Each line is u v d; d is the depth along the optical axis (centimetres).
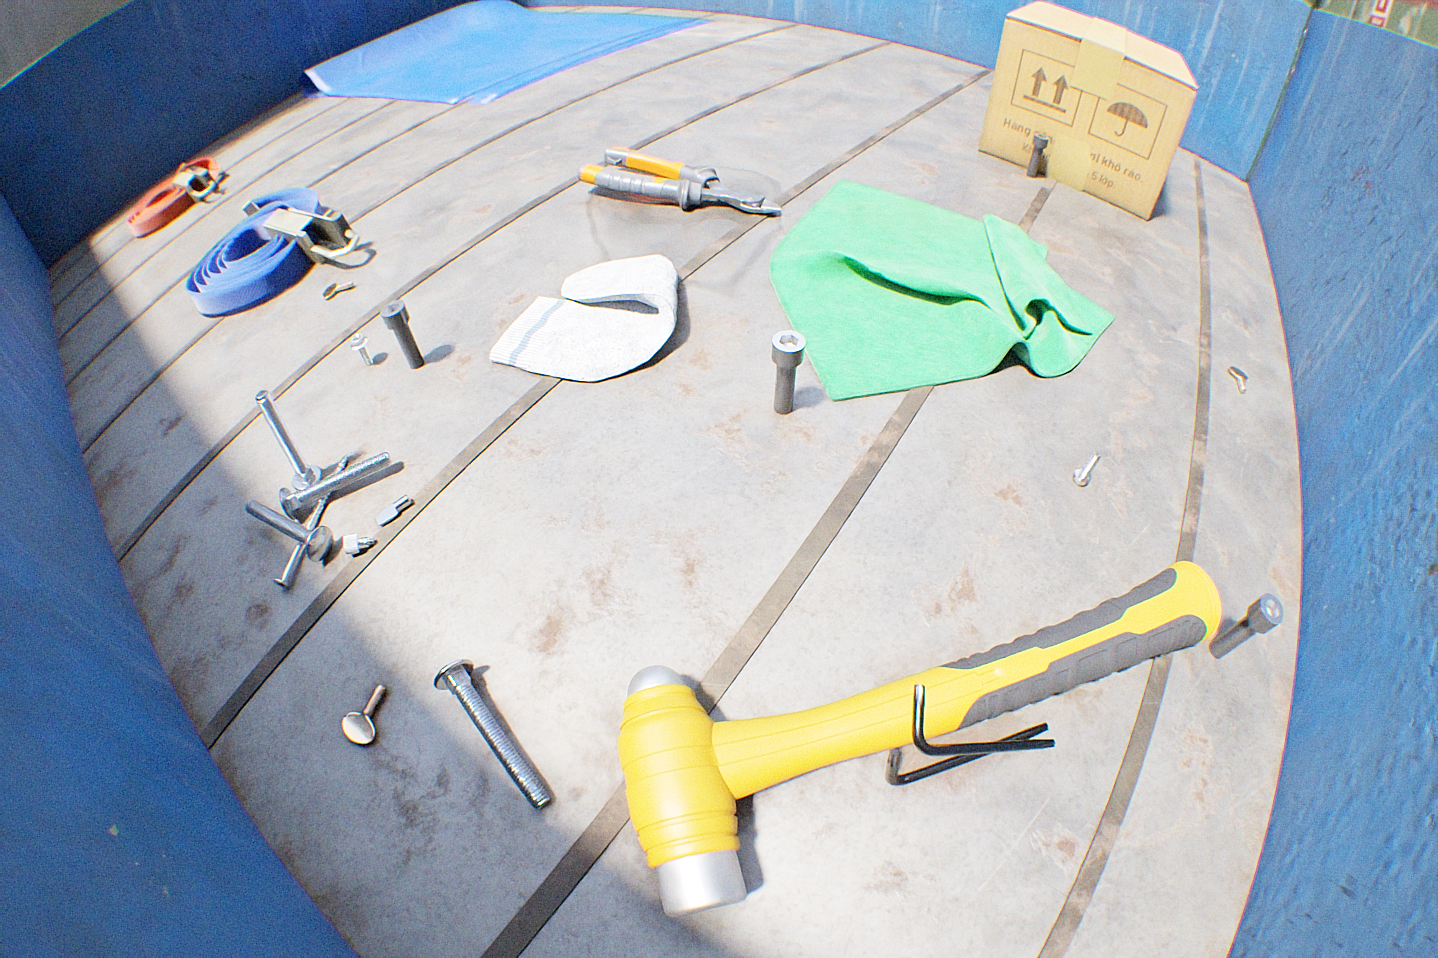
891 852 23.4
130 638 25.3
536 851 23.6
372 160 65.2
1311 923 14.5
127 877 11.2
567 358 38.8
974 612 29.6
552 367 38.6
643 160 52.8
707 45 87.0
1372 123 27.6
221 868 16.9
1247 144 64.7
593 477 34.6
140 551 32.1
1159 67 42.4
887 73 78.6
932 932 21.3
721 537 32.3
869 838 23.8
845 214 50.2
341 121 79.3
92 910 8.6
